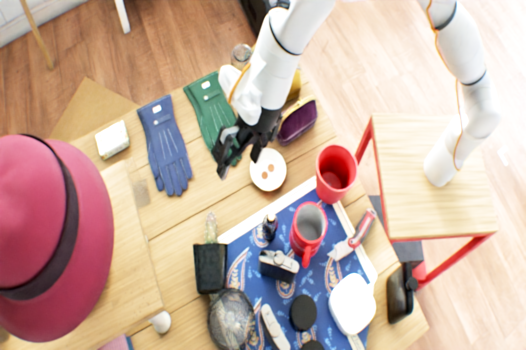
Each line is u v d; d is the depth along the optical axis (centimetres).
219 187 97.4
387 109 204.1
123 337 73.0
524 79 219.5
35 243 40.3
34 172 42.1
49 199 42.5
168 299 86.4
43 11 214.9
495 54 225.6
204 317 85.2
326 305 87.2
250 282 88.7
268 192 97.4
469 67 74.0
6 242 38.6
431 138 119.0
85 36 216.5
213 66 210.1
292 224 87.4
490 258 173.8
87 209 49.6
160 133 101.0
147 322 84.2
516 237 178.3
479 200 111.3
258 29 213.9
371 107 204.0
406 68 215.8
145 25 220.4
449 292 167.2
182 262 89.8
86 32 217.7
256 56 55.0
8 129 191.0
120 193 68.7
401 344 84.1
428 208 109.7
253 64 54.9
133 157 99.7
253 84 57.0
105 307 60.9
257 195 97.0
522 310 163.8
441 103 207.6
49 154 45.9
